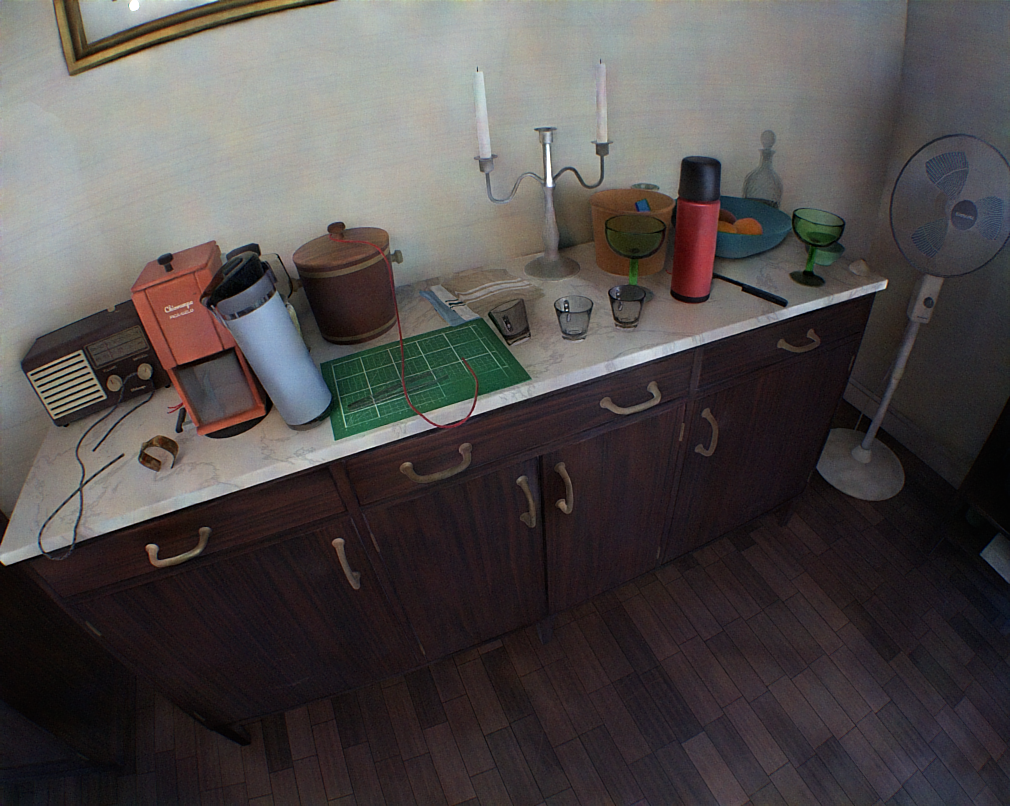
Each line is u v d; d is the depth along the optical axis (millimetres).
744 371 988
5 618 831
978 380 1394
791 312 923
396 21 799
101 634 732
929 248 1173
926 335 1561
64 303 821
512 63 923
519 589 1109
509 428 828
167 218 836
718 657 1250
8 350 804
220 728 1021
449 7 815
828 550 1461
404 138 939
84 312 851
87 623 702
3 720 748
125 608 723
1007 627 1081
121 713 1150
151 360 813
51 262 768
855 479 1626
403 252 1077
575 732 1140
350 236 861
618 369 827
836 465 1687
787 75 1145
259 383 754
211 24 658
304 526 778
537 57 932
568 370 797
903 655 1144
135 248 837
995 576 1123
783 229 1067
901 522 1495
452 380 795
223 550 742
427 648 1114
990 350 1321
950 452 1566
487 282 1032
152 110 716
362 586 910
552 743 1124
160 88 701
